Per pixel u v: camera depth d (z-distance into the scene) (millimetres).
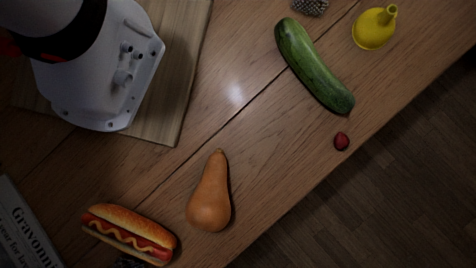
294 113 417
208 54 430
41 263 442
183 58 420
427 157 1108
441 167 1103
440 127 1106
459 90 1102
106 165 442
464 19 398
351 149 409
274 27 422
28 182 453
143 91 418
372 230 1122
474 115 1095
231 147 424
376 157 1126
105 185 441
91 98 360
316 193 1144
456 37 399
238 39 427
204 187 379
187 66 419
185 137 431
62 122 450
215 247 424
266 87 423
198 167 428
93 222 388
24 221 446
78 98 358
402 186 1114
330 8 415
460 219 1093
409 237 1109
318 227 1141
